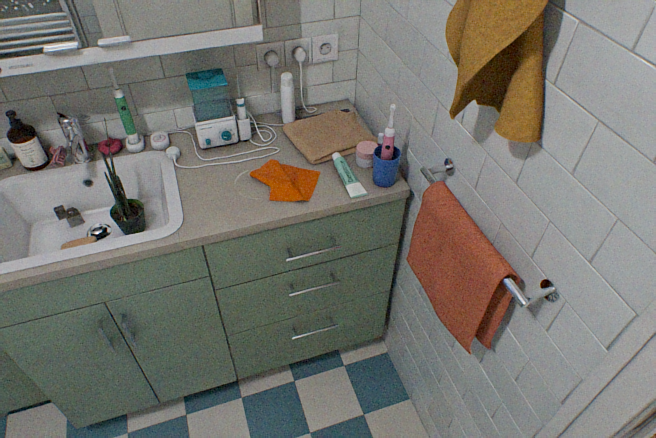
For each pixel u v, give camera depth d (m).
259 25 1.182
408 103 1.257
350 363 1.882
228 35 1.173
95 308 1.232
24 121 1.326
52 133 1.375
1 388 1.577
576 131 0.736
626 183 0.671
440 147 1.148
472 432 1.339
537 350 0.960
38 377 1.348
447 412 1.479
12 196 1.310
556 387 0.929
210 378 1.651
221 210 1.241
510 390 1.094
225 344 1.538
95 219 1.387
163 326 1.372
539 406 0.998
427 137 1.200
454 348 1.327
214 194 1.283
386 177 1.278
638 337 0.692
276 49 1.410
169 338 1.420
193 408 1.751
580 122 0.725
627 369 0.731
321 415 1.737
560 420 0.913
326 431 1.697
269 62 1.405
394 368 1.867
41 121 1.341
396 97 1.319
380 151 1.294
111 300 1.235
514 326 1.019
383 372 1.855
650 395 0.701
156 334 1.387
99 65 1.288
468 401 1.318
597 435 0.830
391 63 1.300
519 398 1.065
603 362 0.770
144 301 1.274
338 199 1.273
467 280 0.991
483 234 0.955
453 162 1.099
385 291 1.639
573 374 0.872
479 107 0.962
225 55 1.382
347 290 1.555
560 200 0.803
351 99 1.629
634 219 0.672
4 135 1.334
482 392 1.227
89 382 1.441
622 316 0.732
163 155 1.391
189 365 1.554
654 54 0.590
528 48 0.725
